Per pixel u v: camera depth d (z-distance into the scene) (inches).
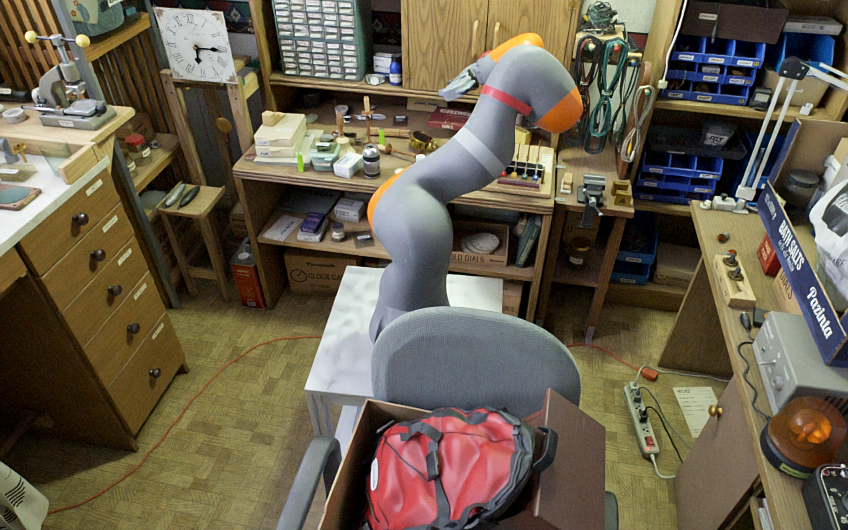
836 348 42.66
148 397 72.58
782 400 44.31
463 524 31.29
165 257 89.69
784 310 54.57
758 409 45.98
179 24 69.54
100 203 59.74
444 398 44.26
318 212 87.31
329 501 38.24
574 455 34.52
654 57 71.66
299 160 73.62
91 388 64.04
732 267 58.27
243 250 89.34
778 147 81.36
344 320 61.90
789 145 54.17
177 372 82.61
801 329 46.84
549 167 75.39
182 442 74.01
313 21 76.11
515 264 80.86
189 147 83.31
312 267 91.18
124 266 64.85
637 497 69.47
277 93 83.92
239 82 75.56
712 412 56.95
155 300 71.53
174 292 90.60
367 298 64.54
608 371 84.33
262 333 88.72
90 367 61.97
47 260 53.72
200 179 86.87
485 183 50.18
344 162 73.68
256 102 96.76
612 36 68.89
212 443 74.01
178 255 88.42
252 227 81.51
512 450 33.21
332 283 93.09
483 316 39.90
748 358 50.57
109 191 60.85
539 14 68.45
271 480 70.33
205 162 107.00
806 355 44.70
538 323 88.89
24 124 60.24
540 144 81.65
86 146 56.89
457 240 84.81
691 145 79.31
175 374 82.33
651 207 81.38
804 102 70.92
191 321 90.31
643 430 75.12
